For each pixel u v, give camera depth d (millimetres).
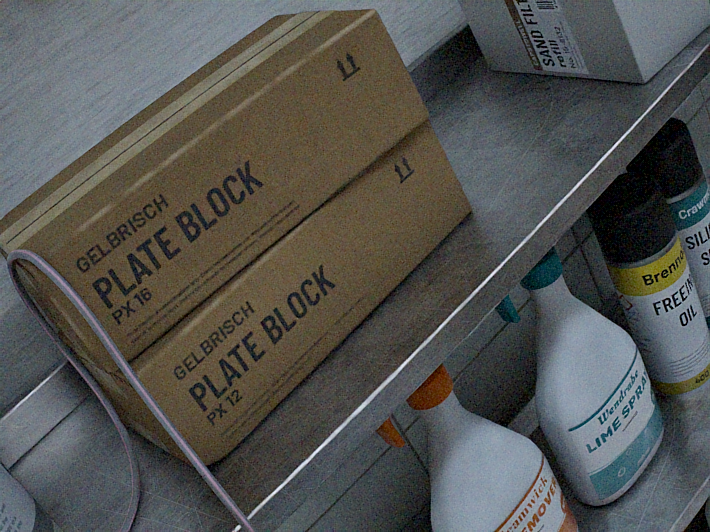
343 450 457
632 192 720
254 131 459
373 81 490
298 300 489
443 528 649
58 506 508
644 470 752
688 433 760
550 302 673
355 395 469
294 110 469
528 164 575
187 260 453
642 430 736
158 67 613
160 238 442
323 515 743
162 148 455
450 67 734
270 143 465
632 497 735
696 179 769
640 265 725
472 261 517
